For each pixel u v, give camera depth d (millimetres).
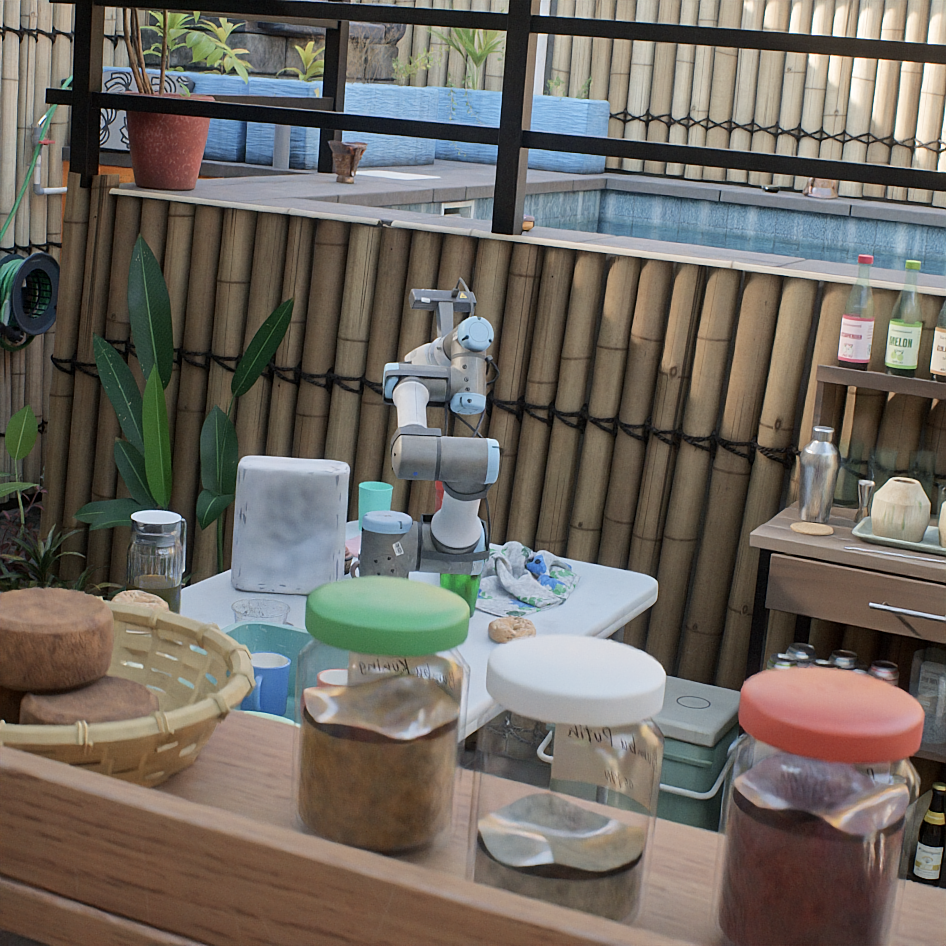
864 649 4140
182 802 613
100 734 682
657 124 7400
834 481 3808
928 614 3516
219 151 6327
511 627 3256
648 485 4306
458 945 563
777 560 3669
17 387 6520
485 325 3151
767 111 7190
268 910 593
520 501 4461
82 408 5006
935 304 3943
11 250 6336
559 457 4395
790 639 4226
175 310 4819
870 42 3911
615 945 539
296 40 6850
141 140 4880
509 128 4307
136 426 4681
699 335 4192
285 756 778
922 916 670
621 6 7380
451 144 7337
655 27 4117
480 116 7385
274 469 3340
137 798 613
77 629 730
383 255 4511
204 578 4922
